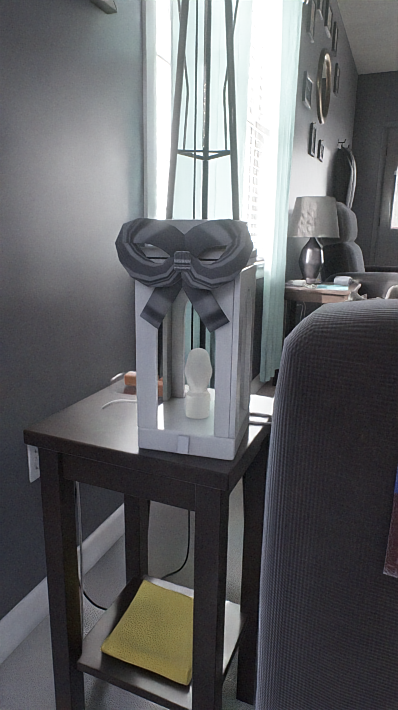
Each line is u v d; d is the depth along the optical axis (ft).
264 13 7.358
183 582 3.965
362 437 1.522
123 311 4.224
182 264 1.673
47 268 3.254
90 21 3.389
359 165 18.384
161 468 1.880
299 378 1.613
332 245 10.094
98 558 4.210
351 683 1.721
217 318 1.717
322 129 12.226
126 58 3.848
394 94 17.435
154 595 2.873
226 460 1.880
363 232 18.839
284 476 1.721
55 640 2.420
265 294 7.788
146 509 3.051
